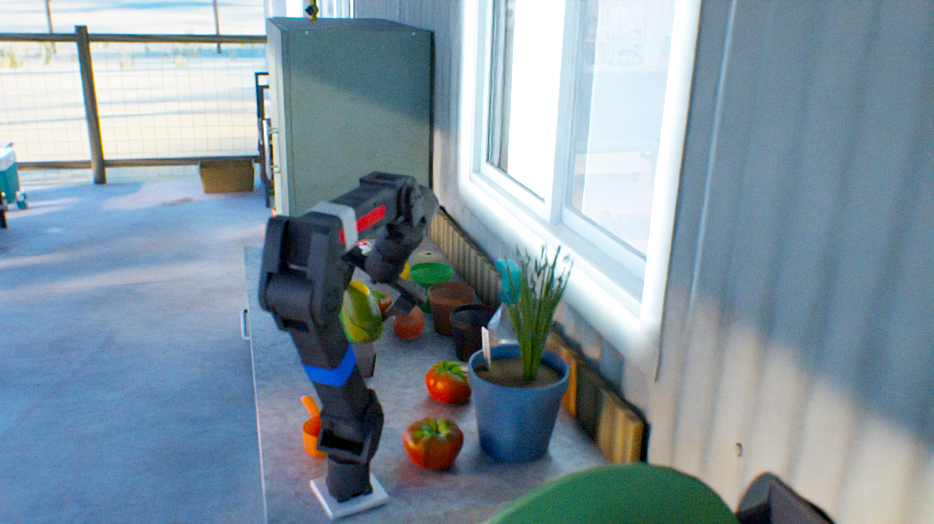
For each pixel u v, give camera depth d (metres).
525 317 1.181
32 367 3.315
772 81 0.853
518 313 1.188
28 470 2.628
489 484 1.164
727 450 0.992
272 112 2.784
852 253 0.759
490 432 1.208
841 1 0.752
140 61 15.149
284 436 1.273
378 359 1.540
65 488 2.543
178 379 3.252
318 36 2.145
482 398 1.189
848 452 0.789
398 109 2.270
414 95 2.269
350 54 2.184
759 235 0.901
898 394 0.720
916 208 0.678
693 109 1.006
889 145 0.716
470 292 1.681
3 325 3.699
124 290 4.149
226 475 2.634
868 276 0.753
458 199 2.061
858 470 0.763
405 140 2.305
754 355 0.935
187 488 2.561
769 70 0.854
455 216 2.124
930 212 0.669
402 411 1.356
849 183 0.753
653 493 0.788
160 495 2.523
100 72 13.317
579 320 1.410
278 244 0.907
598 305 1.290
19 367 3.311
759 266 0.909
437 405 1.378
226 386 3.207
